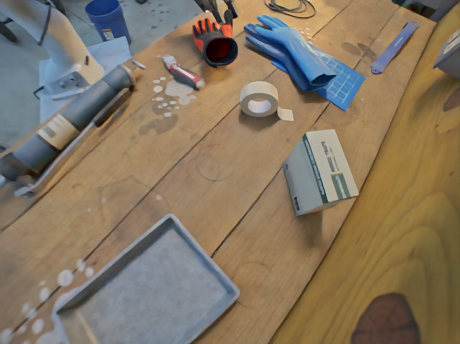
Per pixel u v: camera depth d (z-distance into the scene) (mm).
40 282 310
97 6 1581
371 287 211
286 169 411
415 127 365
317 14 677
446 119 288
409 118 417
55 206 362
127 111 456
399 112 498
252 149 439
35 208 357
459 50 301
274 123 469
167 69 514
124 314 301
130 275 326
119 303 307
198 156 425
